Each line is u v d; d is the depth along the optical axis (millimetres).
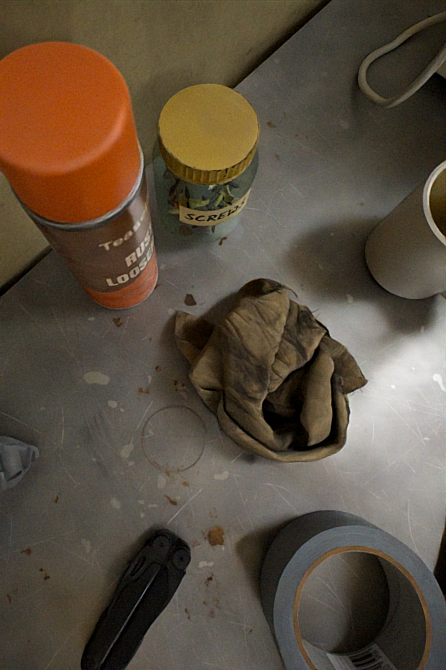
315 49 420
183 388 341
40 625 301
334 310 356
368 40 422
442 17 409
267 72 413
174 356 347
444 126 399
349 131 398
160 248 370
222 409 297
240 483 324
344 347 312
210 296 359
